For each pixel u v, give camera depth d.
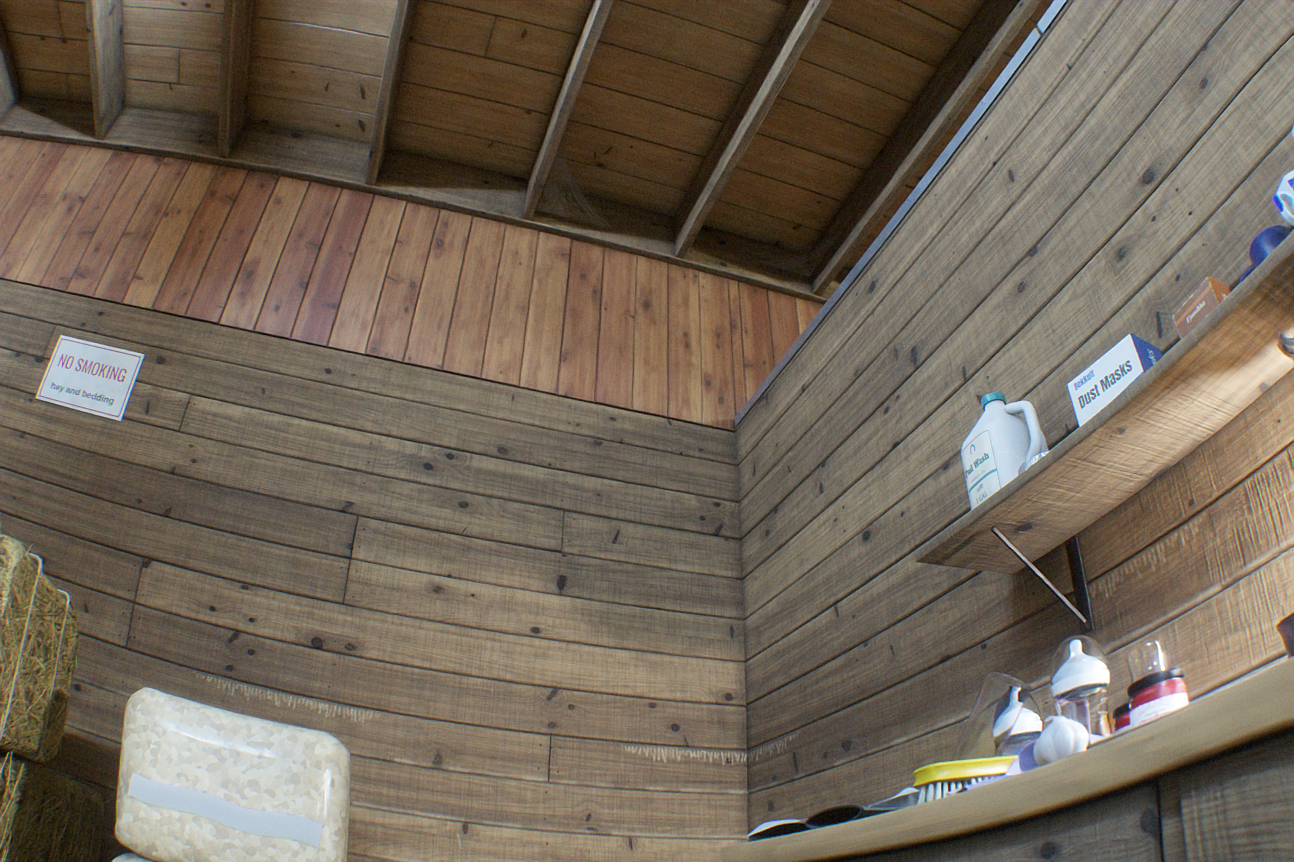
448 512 2.423
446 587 2.300
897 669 1.745
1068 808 0.555
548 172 2.899
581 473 2.653
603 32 2.653
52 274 2.296
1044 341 1.500
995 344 1.650
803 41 2.414
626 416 2.824
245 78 2.668
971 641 1.529
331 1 2.482
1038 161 1.581
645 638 2.424
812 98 2.863
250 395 2.382
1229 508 0.987
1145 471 1.132
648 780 2.192
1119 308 1.308
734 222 3.400
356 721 2.008
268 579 2.119
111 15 2.257
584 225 3.177
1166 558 1.097
